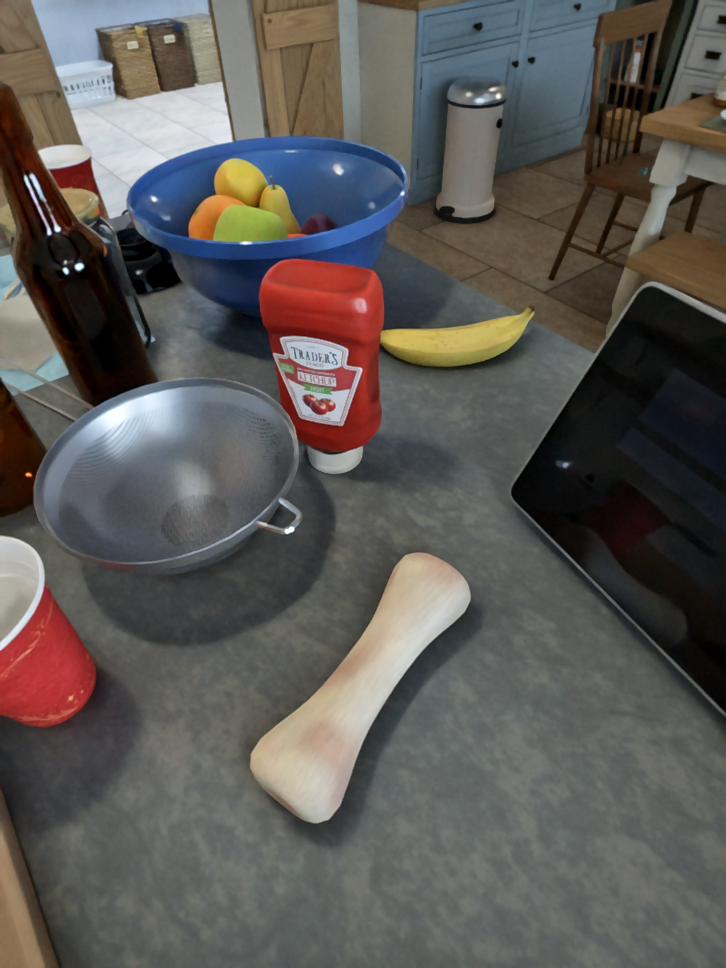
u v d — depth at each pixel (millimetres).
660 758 310
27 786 310
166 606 385
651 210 1813
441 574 348
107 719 334
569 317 2284
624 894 269
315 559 408
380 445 487
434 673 347
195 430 461
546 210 3005
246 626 373
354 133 3117
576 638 360
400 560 405
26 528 436
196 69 5023
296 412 426
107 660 359
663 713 326
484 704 333
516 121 3192
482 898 270
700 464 310
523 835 287
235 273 505
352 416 412
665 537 327
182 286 691
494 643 359
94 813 300
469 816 294
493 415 509
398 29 2598
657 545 331
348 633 367
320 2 2544
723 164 1608
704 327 304
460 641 361
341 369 382
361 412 409
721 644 306
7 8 1941
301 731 288
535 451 397
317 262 372
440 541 415
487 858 281
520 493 410
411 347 545
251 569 403
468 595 354
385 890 273
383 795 302
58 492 386
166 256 530
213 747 321
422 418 509
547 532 393
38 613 272
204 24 4844
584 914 265
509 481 454
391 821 293
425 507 438
